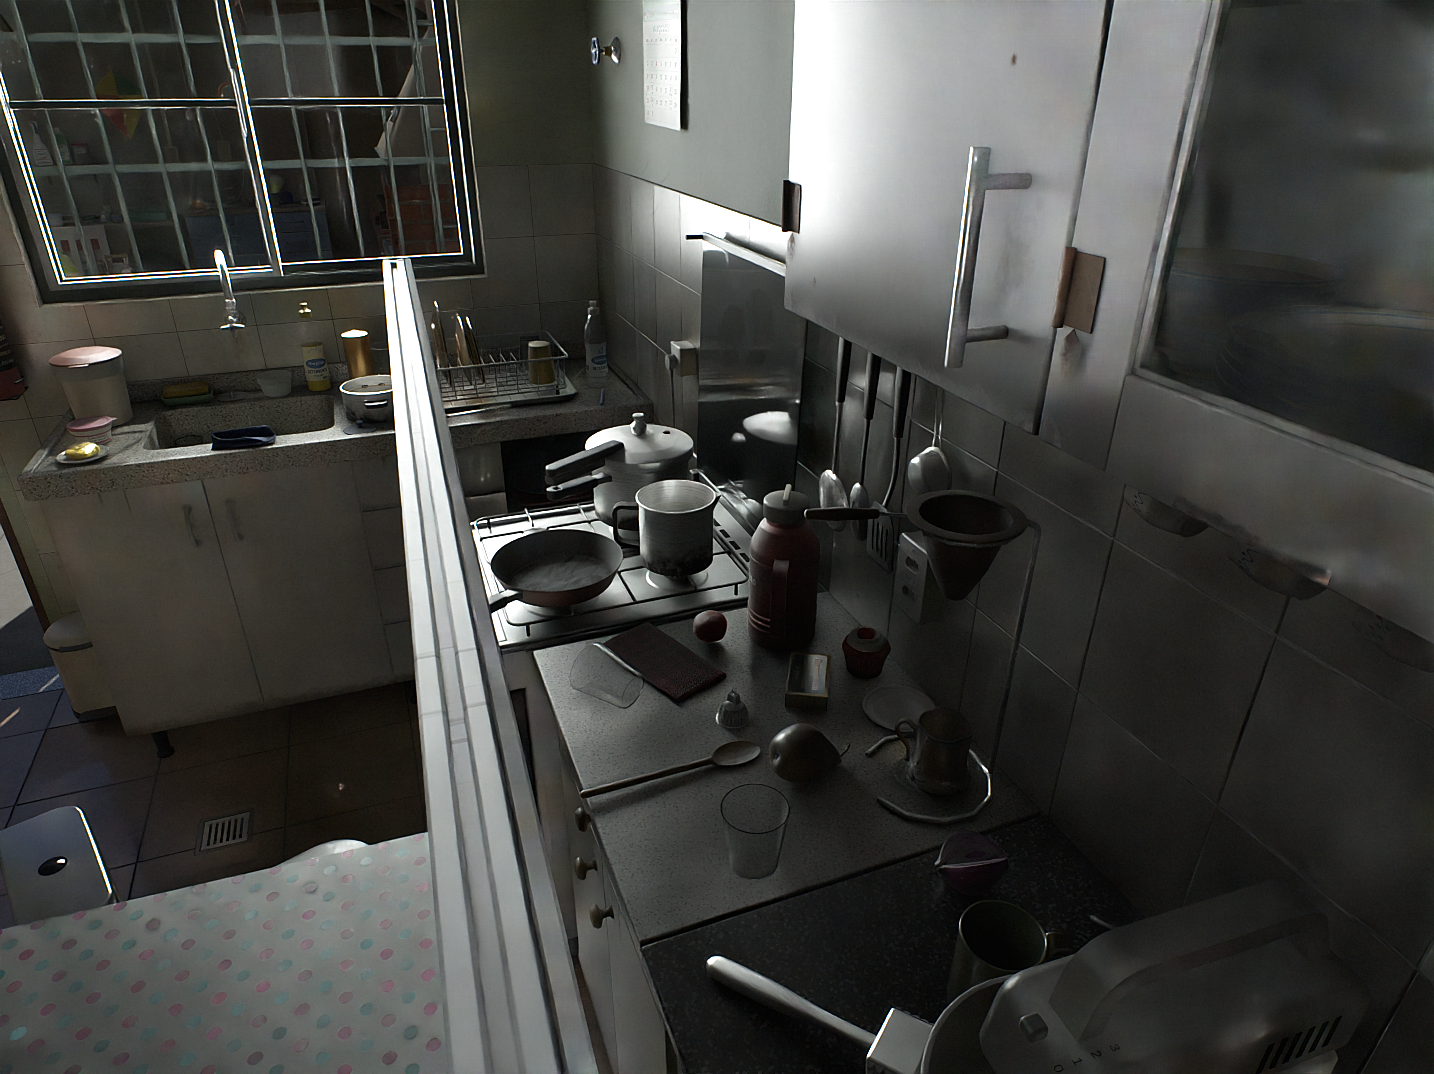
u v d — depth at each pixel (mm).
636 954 1163
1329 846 776
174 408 2436
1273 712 807
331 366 2628
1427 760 686
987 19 573
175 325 2450
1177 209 473
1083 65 507
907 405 1259
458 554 339
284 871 1130
